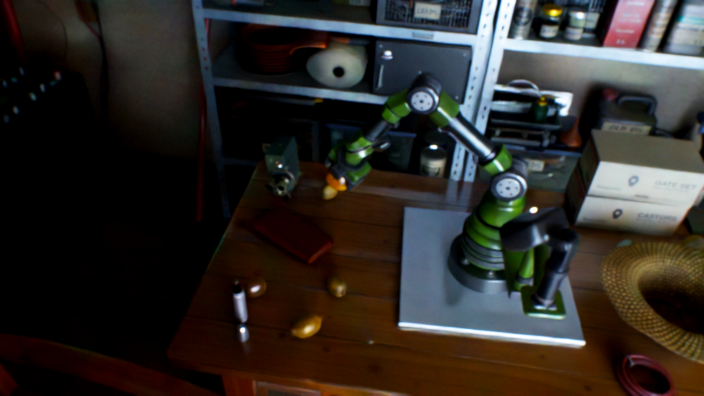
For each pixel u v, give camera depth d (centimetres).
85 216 241.1
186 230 254.6
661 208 143.9
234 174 246.8
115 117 282.7
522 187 115.5
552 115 230.6
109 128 287.9
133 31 249.9
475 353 119.4
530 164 219.2
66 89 216.6
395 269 137.0
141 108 276.6
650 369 118.1
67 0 245.1
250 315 124.7
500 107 231.8
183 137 284.4
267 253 139.4
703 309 127.1
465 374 115.4
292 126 231.0
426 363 117.0
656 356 120.6
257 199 155.0
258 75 215.5
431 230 146.6
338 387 112.7
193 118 275.8
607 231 150.7
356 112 229.2
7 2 237.8
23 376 195.7
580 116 243.7
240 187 263.4
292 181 150.5
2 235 192.3
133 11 243.7
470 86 199.1
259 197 155.7
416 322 123.7
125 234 251.0
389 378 114.0
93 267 235.4
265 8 197.9
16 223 198.6
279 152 147.6
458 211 154.5
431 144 233.0
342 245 142.6
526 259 107.5
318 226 147.7
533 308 86.2
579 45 184.7
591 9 183.9
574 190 154.6
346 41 204.3
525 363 118.0
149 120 280.7
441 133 238.6
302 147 236.8
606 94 221.3
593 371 117.2
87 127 233.8
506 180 115.4
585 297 132.6
